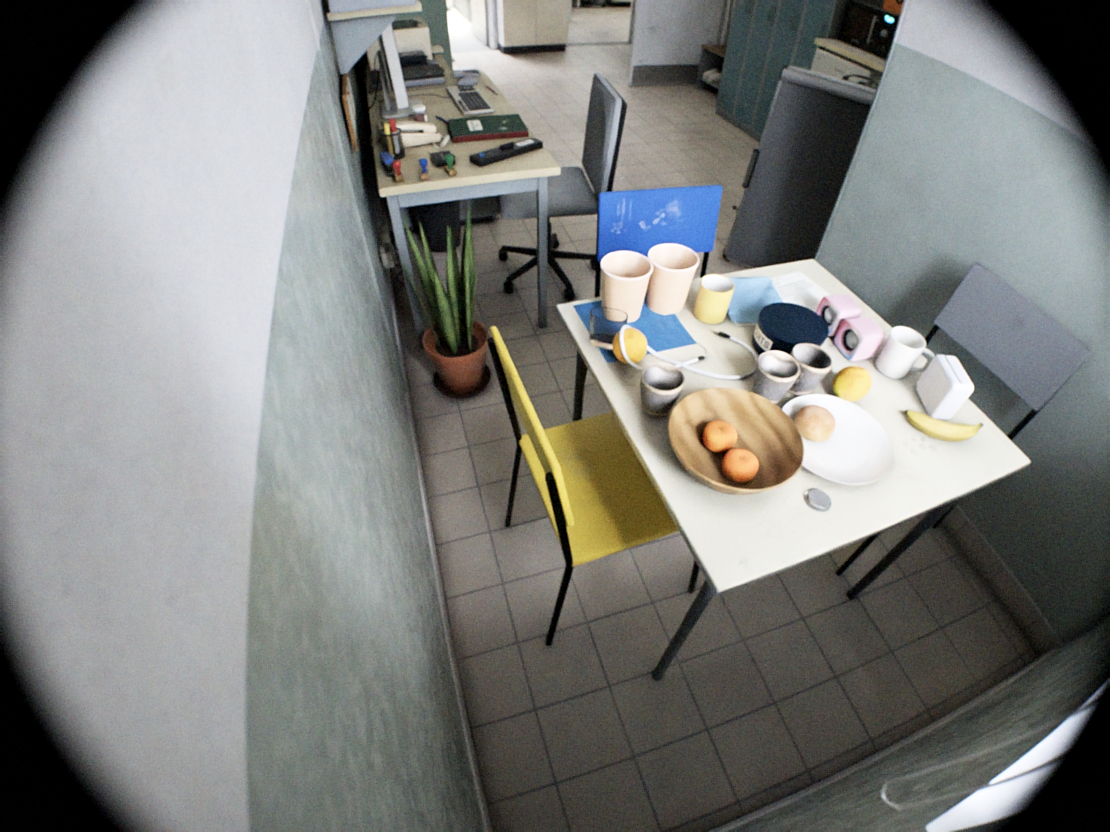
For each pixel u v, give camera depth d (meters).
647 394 1.000
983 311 1.355
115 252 0.201
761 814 1.101
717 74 4.780
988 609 1.531
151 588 0.184
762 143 2.427
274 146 0.545
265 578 0.301
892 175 1.640
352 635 0.465
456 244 2.837
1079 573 1.270
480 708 1.348
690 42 4.838
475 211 2.975
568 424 1.417
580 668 1.424
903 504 0.923
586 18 7.610
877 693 1.374
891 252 1.729
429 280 1.734
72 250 0.169
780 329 1.135
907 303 1.715
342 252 0.982
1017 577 1.482
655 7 4.513
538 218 2.004
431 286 1.755
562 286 2.631
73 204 0.171
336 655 0.402
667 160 3.741
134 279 0.215
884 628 1.500
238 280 0.361
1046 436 1.327
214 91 0.359
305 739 0.293
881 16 2.745
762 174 2.497
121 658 0.155
